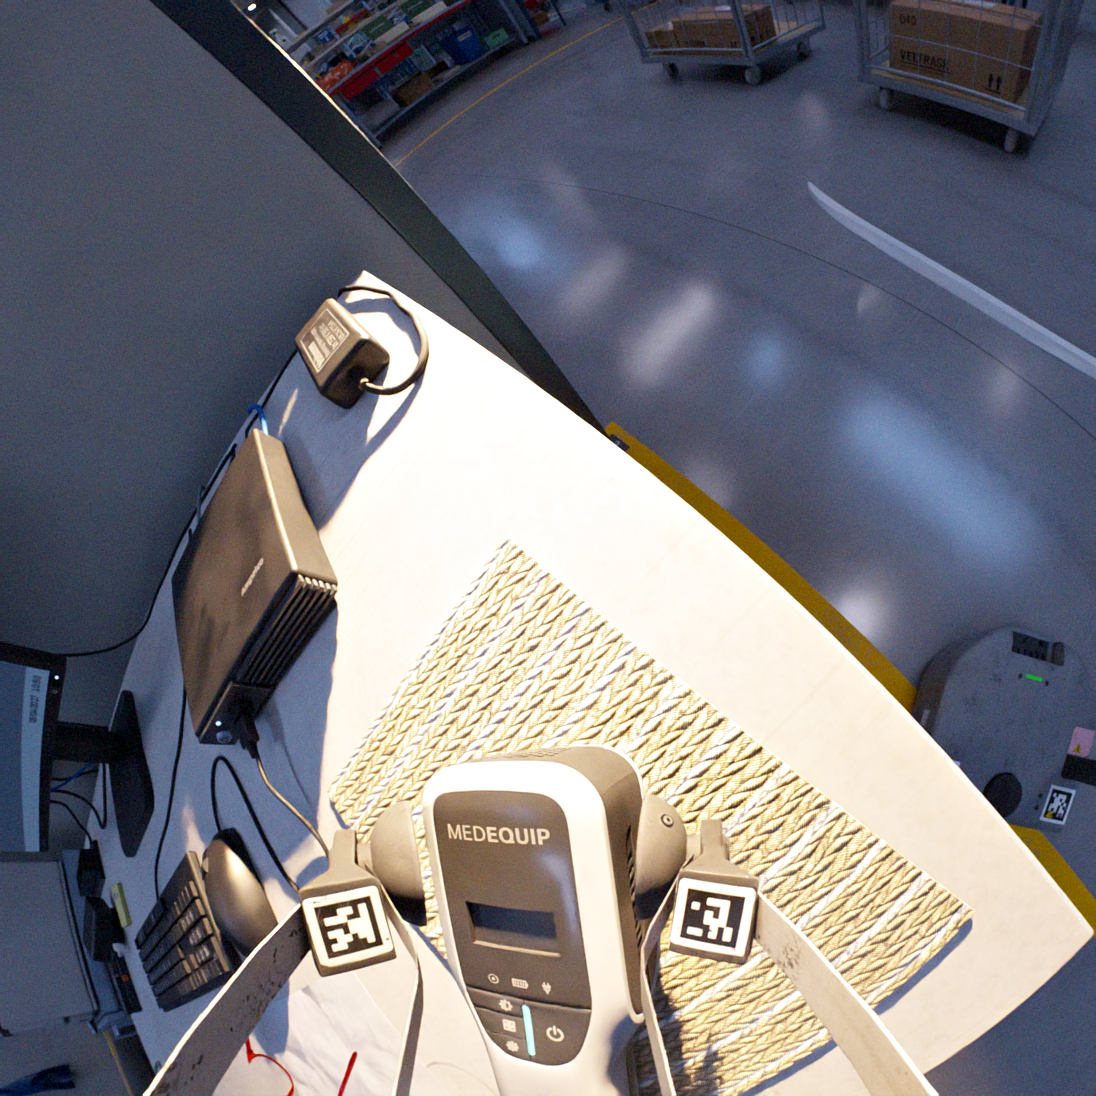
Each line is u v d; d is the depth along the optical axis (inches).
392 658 8.76
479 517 8.75
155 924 10.75
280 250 14.42
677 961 4.72
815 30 41.26
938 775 4.14
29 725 9.05
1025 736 15.75
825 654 5.46
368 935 2.76
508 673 7.43
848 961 3.64
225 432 18.10
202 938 8.70
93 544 15.53
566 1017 3.26
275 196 12.62
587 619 7.11
